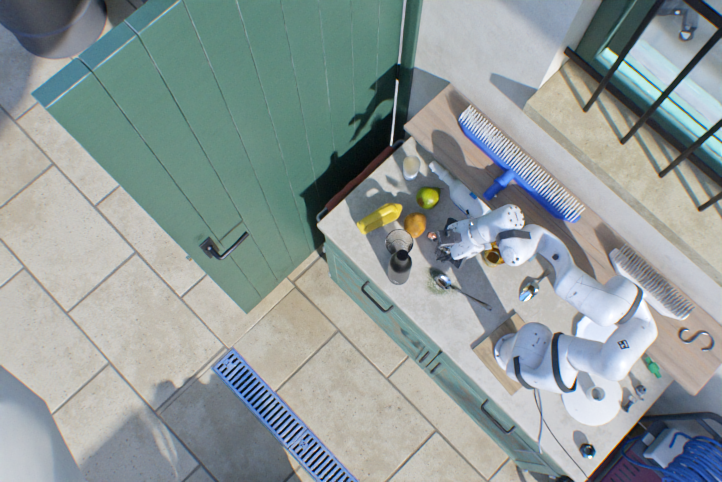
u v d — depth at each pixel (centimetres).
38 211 323.5
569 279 167.7
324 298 314.9
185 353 307.8
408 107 242.8
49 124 334.4
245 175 196.0
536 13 150.9
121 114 131.1
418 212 227.5
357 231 231.3
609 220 192.9
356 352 308.9
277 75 166.5
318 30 165.4
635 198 165.7
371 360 308.1
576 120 170.1
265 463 296.5
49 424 120.7
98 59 116.7
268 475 295.3
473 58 185.0
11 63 342.5
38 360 306.2
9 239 319.8
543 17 150.0
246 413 301.7
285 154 206.8
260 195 216.1
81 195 325.8
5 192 325.6
